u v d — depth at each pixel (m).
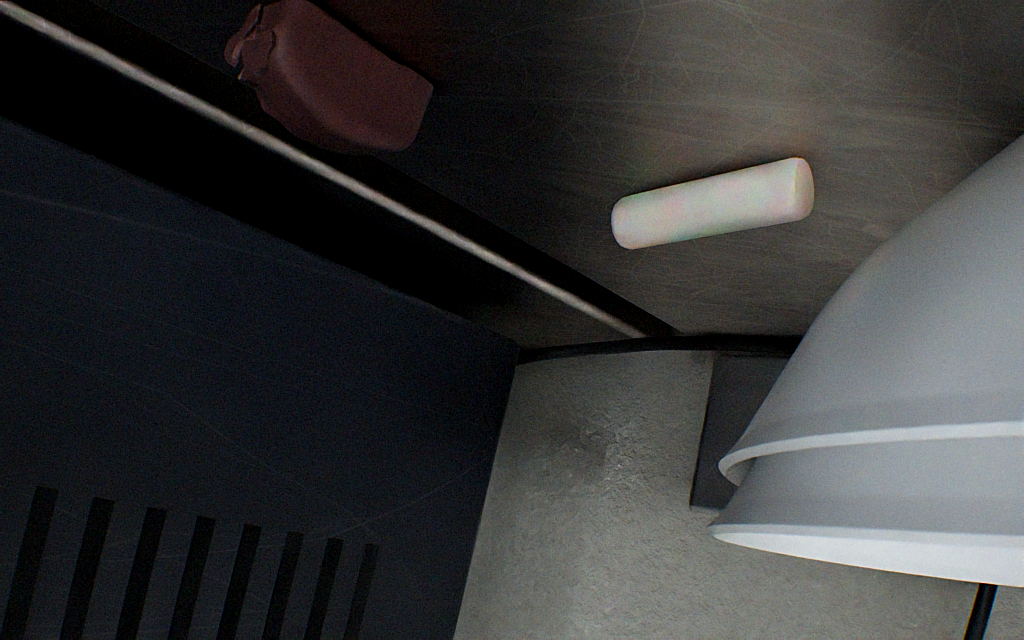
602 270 0.296
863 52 0.147
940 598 0.313
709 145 0.194
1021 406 0.077
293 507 0.282
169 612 0.247
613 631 0.389
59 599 0.221
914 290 0.105
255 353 0.272
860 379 0.103
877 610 0.326
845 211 0.214
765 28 0.146
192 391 0.255
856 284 0.125
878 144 0.178
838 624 0.333
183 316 0.253
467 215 0.297
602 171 0.218
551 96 0.185
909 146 0.176
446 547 0.336
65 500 0.224
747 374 0.370
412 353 0.323
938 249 0.107
